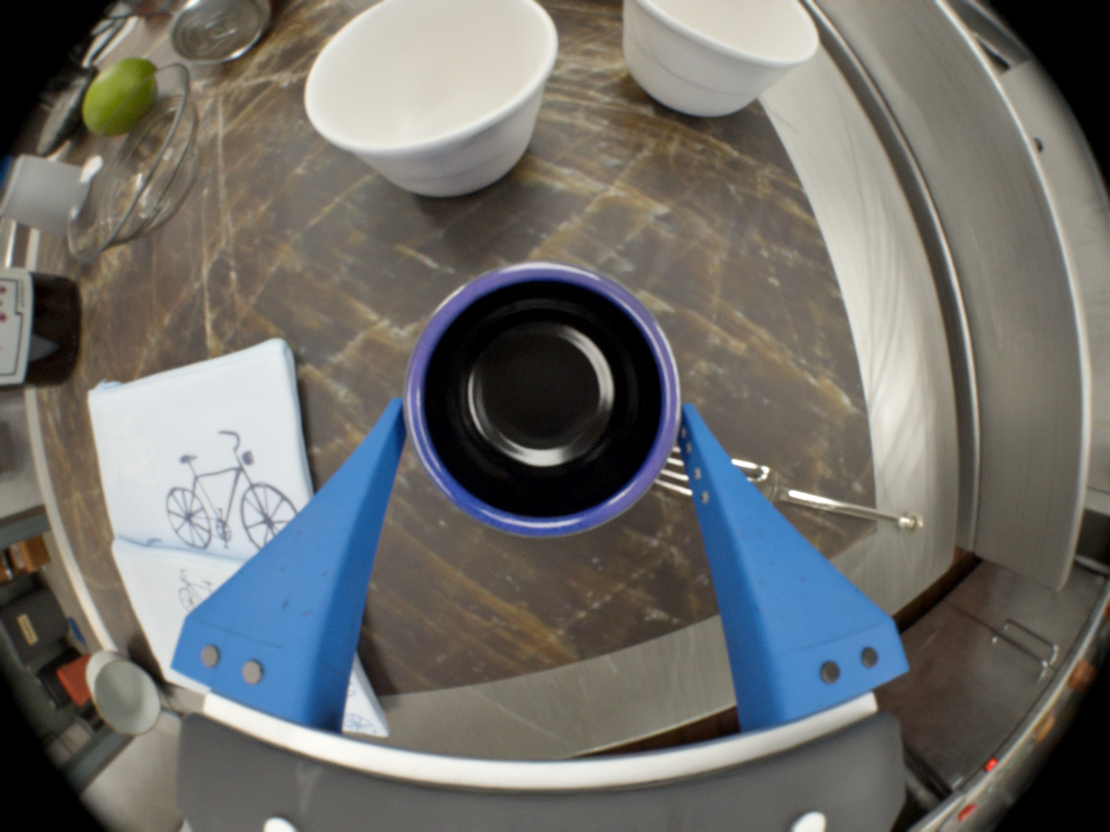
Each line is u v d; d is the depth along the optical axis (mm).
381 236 142
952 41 58
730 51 80
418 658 160
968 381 160
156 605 141
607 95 137
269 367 135
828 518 157
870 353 152
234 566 137
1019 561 119
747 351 149
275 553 64
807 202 143
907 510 161
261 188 137
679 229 144
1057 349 83
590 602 158
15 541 477
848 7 106
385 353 146
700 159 141
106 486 137
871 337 151
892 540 162
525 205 142
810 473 155
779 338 149
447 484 92
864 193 144
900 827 455
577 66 135
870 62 124
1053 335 84
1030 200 71
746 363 150
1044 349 93
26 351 87
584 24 132
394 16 81
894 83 118
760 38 102
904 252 147
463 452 135
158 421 134
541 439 145
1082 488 71
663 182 142
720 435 152
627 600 158
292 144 135
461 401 139
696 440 97
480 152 99
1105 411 103
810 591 62
